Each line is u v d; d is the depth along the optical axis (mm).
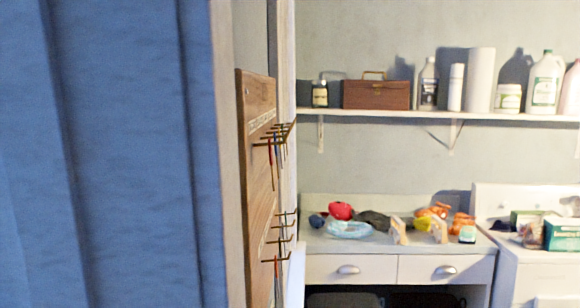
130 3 301
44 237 333
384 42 2497
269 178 783
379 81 2328
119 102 319
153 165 333
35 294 346
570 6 2504
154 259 355
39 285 344
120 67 312
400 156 2692
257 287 610
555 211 2444
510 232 2373
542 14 2507
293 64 1720
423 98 2455
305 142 2631
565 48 2569
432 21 2481
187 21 312
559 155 2753
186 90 325
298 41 2467
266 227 725
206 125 333
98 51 308
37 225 330
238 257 425
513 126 2682
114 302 363
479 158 2727
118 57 310
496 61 2566
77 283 345
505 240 2256
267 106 749
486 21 2499
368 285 2929
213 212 353
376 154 2679
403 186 2748
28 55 297
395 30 2482
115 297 362
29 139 312
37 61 298
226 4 366
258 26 781
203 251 362
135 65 312
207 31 314
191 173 342
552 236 2081
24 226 330
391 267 2205
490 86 2445
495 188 2565
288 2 1655
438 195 2763
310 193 2715
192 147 337
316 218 2374
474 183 2586
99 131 324
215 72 325
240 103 490
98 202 339
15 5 288
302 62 2500
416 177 2736
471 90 2444
